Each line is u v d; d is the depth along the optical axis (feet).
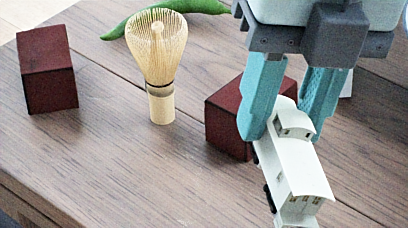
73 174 3.106
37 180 3.092
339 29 2.014
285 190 2.173
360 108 3.293
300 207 2.195
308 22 2.062
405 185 3.014
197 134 3.226
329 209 2.951
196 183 3.055
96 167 3.127
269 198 2.250
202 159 3.136
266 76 2.183
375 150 3.137
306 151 2.244
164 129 3.251
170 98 3.211
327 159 3.114
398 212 2.931
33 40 3.370
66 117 3.316
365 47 2.150
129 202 3.005
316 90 2.252
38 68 3.245
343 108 3.297
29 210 3.149
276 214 2.221
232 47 3.574
